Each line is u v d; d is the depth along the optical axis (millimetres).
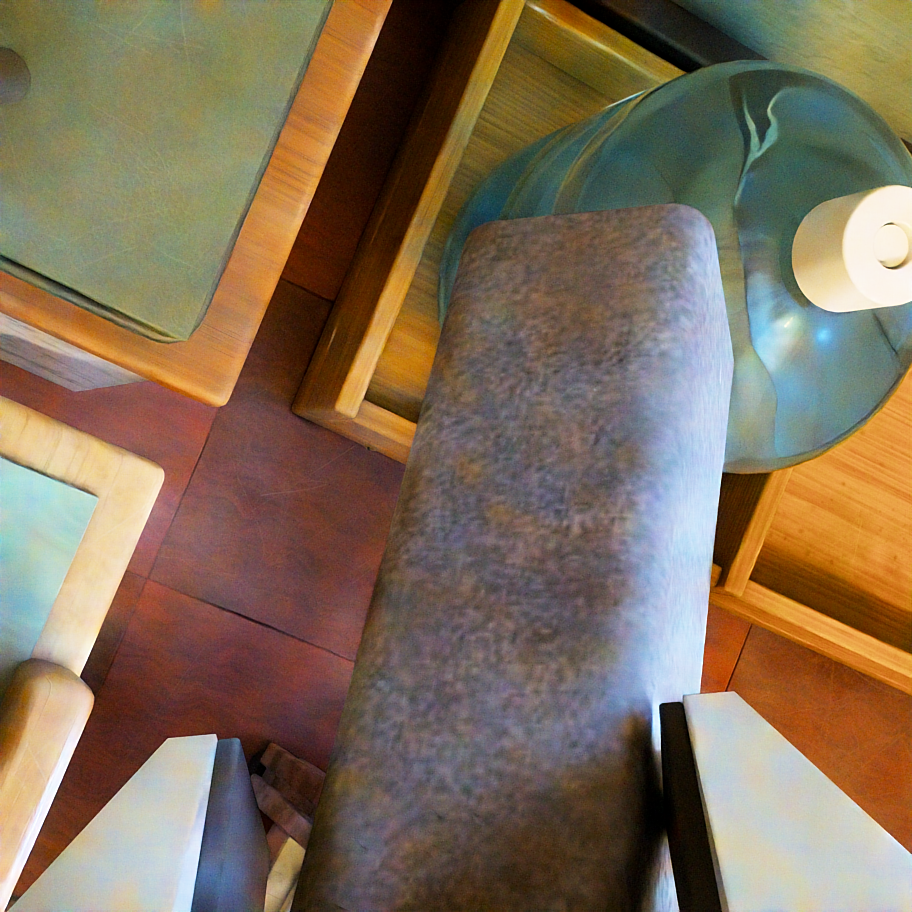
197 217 613
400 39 1123
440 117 1053
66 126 595
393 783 132
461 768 131
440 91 1078
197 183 613
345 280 1112
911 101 1076
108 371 831
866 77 1068
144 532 1086
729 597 1142
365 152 1120
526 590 141
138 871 120
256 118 619
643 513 144
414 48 1127
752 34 1070
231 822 128
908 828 1309
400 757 133
